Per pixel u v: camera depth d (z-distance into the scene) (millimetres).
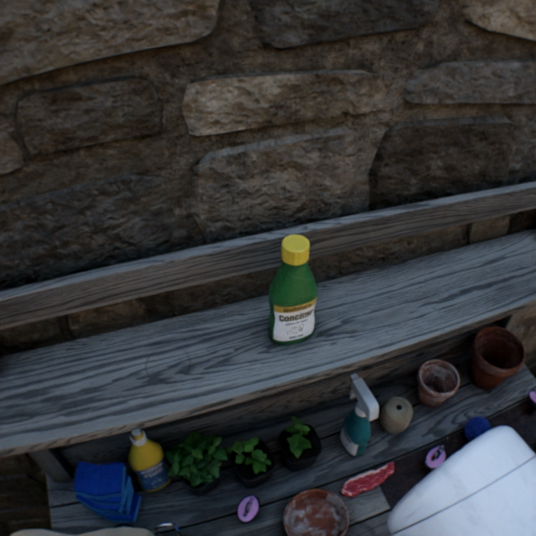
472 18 616
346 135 698
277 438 1063
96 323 772
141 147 608
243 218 734
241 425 1076
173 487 964
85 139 564
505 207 866
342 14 563
